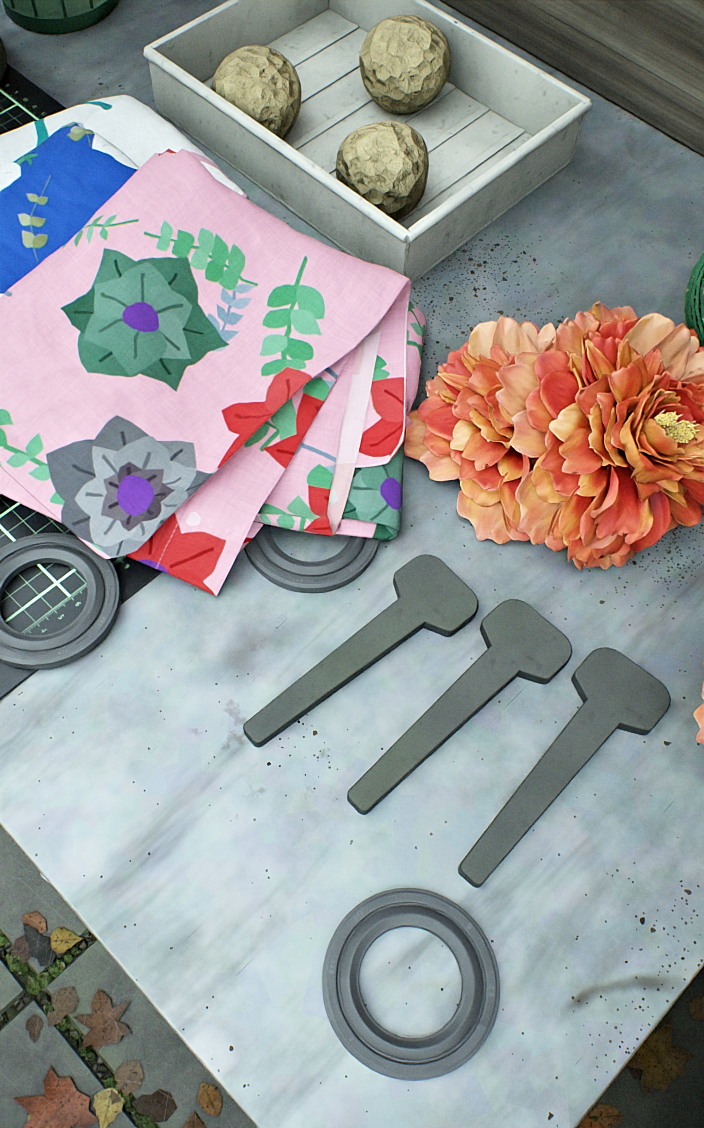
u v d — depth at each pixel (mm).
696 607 487
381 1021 396
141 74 670
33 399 483
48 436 472
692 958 409
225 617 479
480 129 646
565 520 463
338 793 439
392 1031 394
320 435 503
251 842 428
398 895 412
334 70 671
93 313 497
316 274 524
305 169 568
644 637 479
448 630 469
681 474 458
